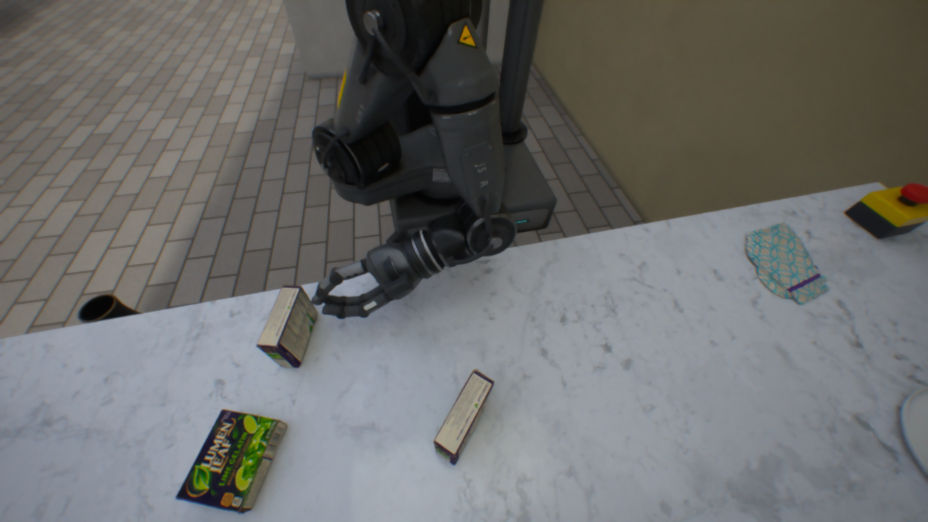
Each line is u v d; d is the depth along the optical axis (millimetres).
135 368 451
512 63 571
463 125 301
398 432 406
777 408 425
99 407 421
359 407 423
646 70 1463
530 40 543
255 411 419
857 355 467
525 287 531
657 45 1386
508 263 559
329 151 425
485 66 286
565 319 498
